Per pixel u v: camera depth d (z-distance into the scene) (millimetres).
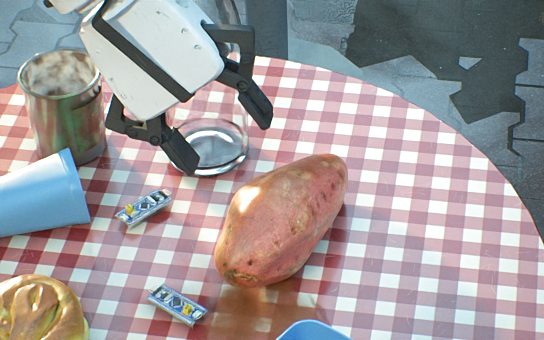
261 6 2487
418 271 1224
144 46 1140
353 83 1441
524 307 1187
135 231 1272
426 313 1184
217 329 1174
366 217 1280
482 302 1193
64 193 1240
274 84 1443
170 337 1169
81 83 1358
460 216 1278
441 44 3297
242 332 1171
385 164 1338
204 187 1318
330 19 3391
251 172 1334
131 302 1202
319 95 1426
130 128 1199
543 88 3153
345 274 1223
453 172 1327
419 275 1220
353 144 1363
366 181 1320
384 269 1227
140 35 1136
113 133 1385
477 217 1277
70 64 1347
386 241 1255
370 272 1224
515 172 2928
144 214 1275
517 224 1268
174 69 1149
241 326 1176
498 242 1250
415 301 1195
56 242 1263
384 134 1374
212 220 1282
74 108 1296
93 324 1183
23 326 1117
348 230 1267
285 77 1452
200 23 1158
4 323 1120
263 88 1438
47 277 1169
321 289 1209
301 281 1217
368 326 1174
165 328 1177
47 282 1164
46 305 1135
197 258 1243
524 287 1205
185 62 1145
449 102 3123
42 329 1122
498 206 1288
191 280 1221
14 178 1250
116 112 1195
